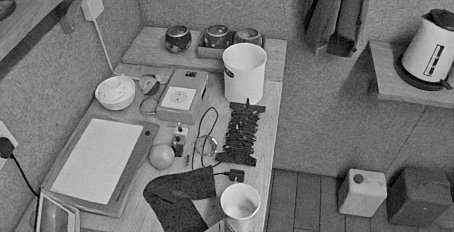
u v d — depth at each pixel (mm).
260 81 961
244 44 981
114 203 759
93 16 908
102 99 945
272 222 1680
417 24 1084
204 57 1167
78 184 793
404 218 1587
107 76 1104
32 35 718
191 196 794
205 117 977
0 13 470
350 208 1648
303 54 1285
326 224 1666
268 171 846
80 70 939
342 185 1716
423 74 957
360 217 1687
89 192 778
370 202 1571
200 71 1043
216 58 1160
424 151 1551
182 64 1151
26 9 500
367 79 1308
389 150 1598
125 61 1188
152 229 739
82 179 803
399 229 1629
